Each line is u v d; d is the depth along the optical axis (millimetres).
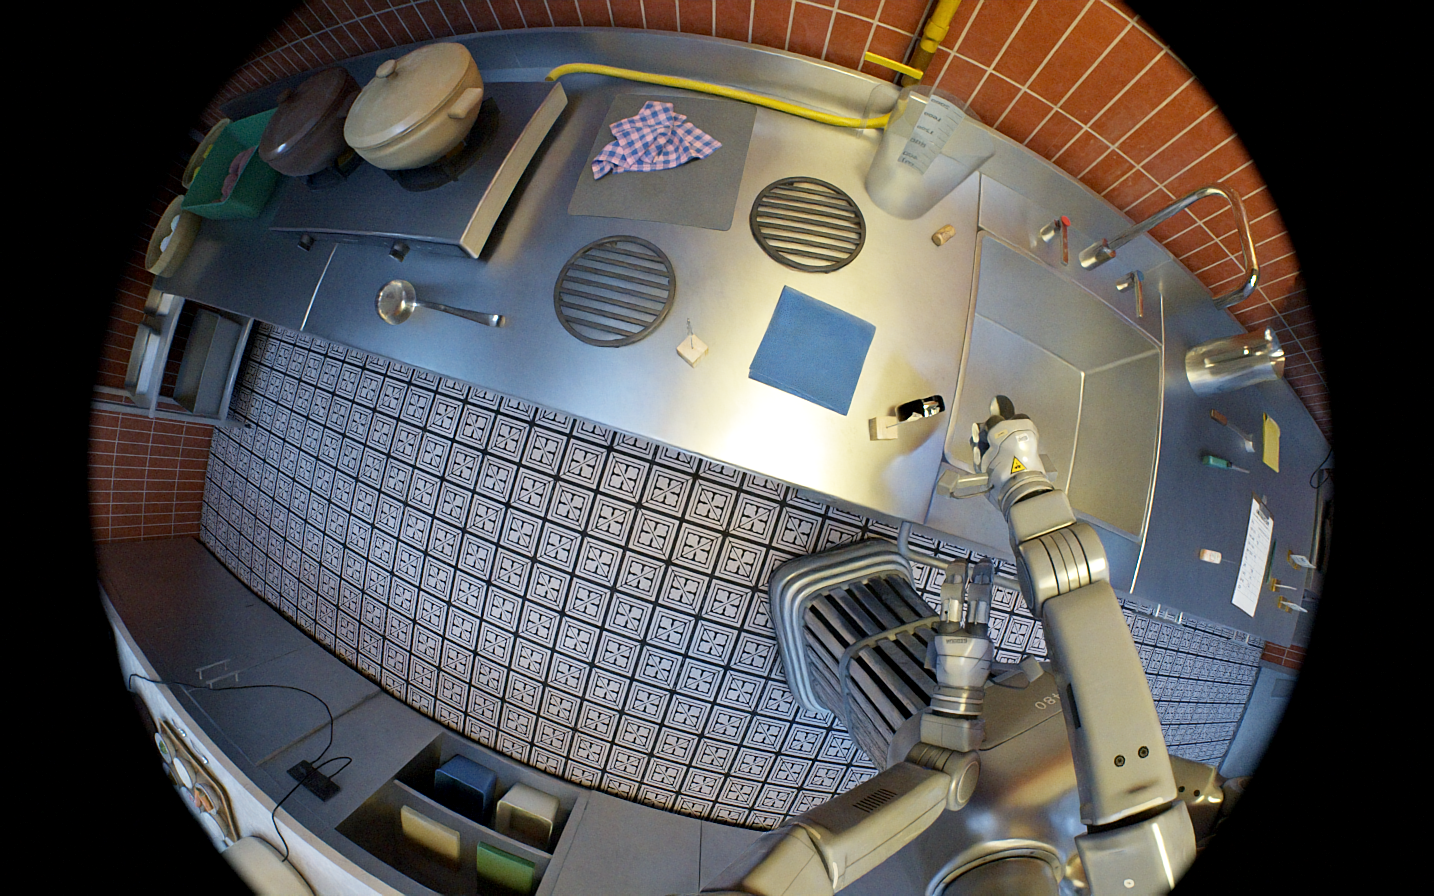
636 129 569
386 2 403
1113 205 501
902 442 586
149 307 818
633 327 593
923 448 586
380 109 358
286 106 357
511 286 596
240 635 1063
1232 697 1379
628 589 1433
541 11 490
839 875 221
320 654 1304
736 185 599
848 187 601
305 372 1467
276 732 806
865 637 891
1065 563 265
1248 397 589
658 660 1423
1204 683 1390
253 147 579
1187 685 1393
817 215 599
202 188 540
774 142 605
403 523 1441
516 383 591
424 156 444
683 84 595
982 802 327
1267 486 580
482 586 1433
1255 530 572
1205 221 391
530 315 594
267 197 607
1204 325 574
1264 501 579
